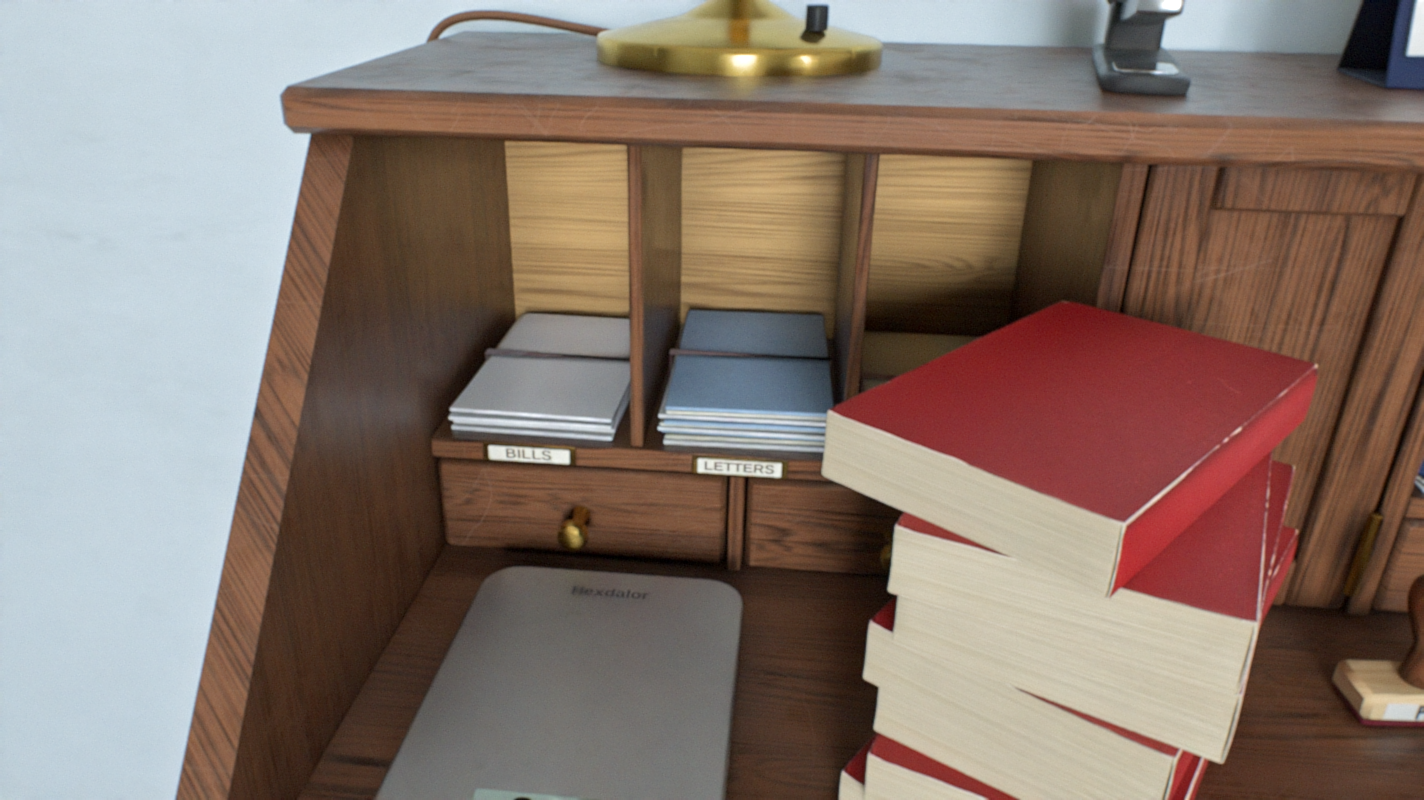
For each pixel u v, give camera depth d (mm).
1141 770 326
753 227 692
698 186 685
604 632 508
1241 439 359
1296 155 406
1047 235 605
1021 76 503
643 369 549
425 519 573
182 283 789
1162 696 320
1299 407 405
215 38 708
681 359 625
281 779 419
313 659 442
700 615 522
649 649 497
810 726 476
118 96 732
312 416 428
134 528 893
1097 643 323
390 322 506
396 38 695
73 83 731
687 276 712
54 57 725
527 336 676
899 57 567
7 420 859
